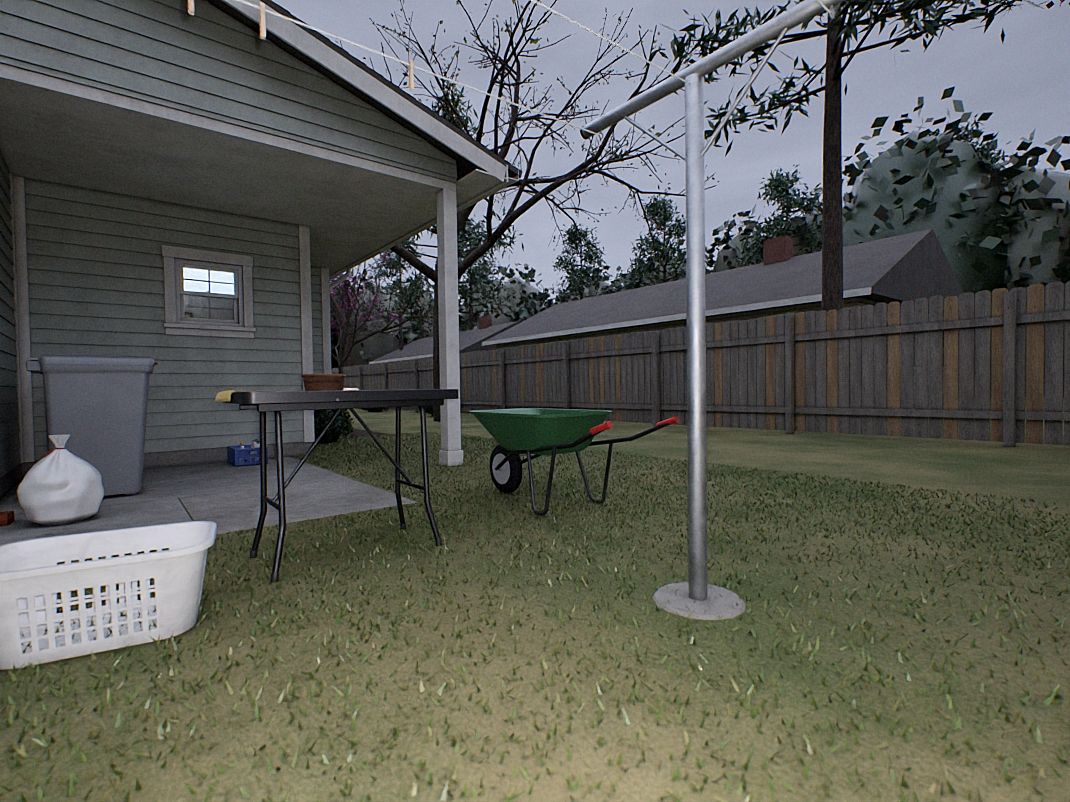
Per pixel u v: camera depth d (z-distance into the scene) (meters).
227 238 5.467
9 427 4.023
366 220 5.783
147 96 3.507
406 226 6.274
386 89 4.176
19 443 4.412
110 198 4.874
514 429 3.137
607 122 2.008
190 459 5.281
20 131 3.726
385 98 4.171
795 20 1.458
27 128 3.685
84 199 4.757
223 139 3.887
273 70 3.976
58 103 3.376
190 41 3.649
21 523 2.964
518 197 11.026
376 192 4.971
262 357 5.675
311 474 4.565
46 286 4.611
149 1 3.509
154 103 3.538
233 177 4.576
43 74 3.198
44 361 3.395
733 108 1.618
